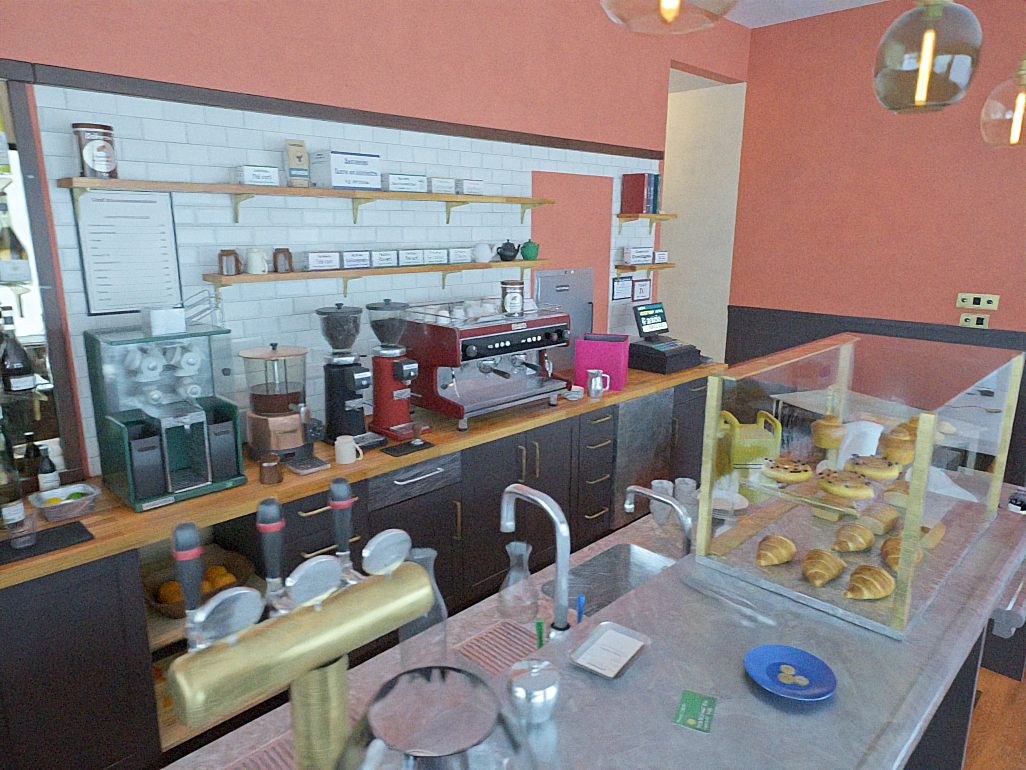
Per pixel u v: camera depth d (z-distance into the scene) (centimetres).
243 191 254.4
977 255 453.9
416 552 291.3
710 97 564.8
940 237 466.8
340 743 95.7
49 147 228.3
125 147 243.7
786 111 524.3
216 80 262.4
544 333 334.2
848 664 119.9
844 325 517.5
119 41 238.4
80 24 229.9
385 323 295.2
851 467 147.4
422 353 313.2
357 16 299.1
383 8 307.3
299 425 267.5
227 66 264.5
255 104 269.2
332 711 93.8
